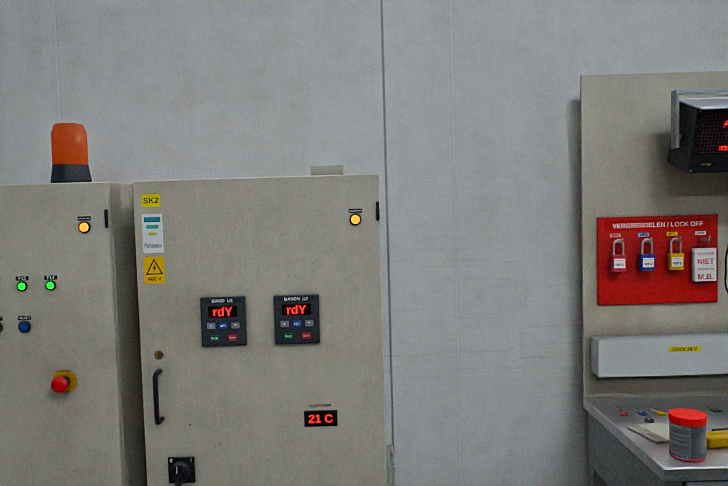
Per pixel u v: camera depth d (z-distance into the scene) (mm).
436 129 1873
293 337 1566
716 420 1633
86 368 1580
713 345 1774
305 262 1564
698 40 1856
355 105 1869
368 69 1863
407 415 1921
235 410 1585
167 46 1861
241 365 1579
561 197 1883
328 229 1559
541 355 1910
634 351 1776
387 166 1879
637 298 1819
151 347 1577
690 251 1811
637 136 1799
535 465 1929
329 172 1669
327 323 1572
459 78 1864
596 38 1856
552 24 1854
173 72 1865
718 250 1816
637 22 1853
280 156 1878
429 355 1911
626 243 1810
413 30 1857
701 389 1839
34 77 1868
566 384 1915
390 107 1869
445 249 1893
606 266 1814
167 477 1596
